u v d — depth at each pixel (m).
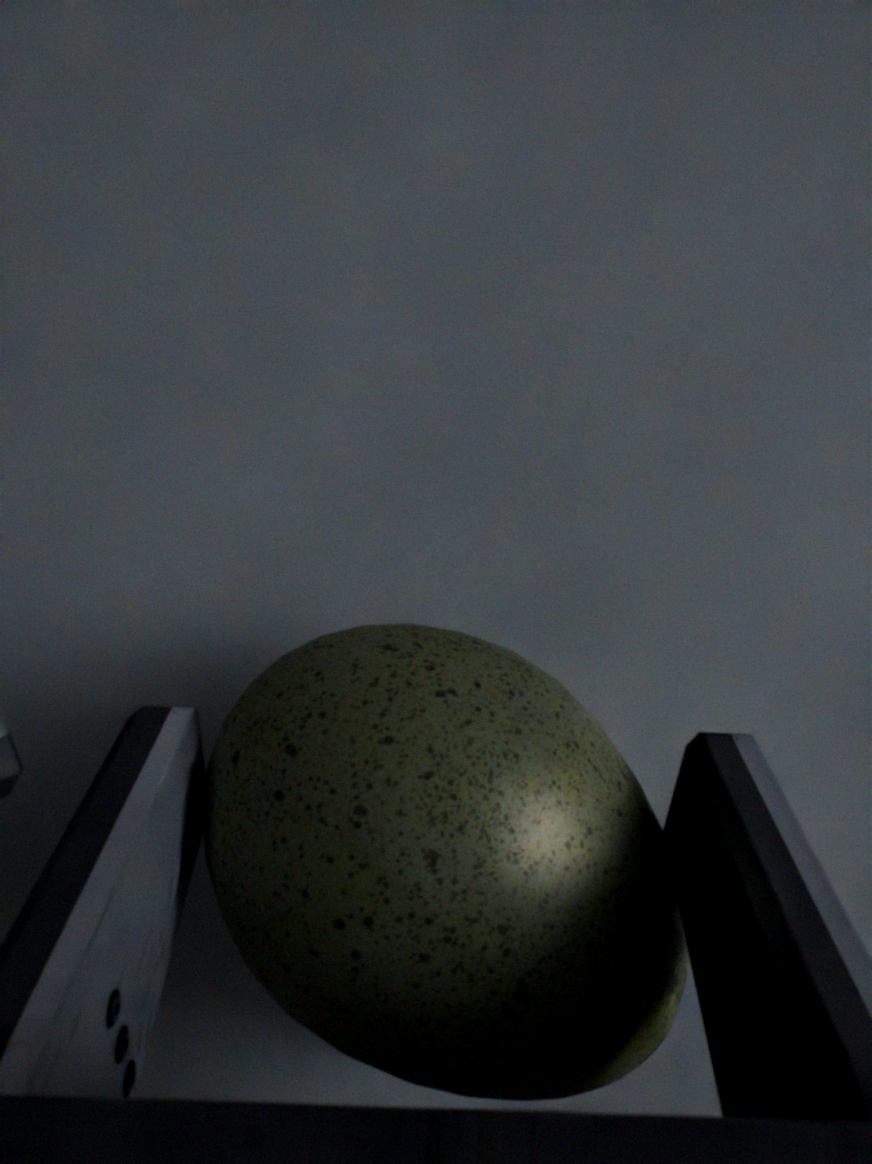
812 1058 0.081
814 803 0.165
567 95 0.158
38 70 0.155
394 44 0.157
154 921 0.107
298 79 0.157
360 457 0.160
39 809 0.160
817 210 0.161
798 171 0.160
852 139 0.160
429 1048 0.109
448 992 0.105
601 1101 0.166
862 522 0.163
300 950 0.107
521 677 0.121
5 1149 0.058
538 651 0.162
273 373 0.159
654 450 0.161
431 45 0.157
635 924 0.114
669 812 0.130
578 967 0.109
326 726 0.111
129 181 0.156
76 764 0.160
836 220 0.161
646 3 0.158
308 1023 0.114
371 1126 0.061
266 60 0.156
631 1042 0.118
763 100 0.160
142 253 0.157
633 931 0.114
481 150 0.158
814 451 0.162
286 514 0.160
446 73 0.158
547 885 0.107
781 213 0.161
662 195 0.160
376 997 0.106
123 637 0.160
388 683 0.114
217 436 0.159
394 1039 0.109
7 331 0.157
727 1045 0.102
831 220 0.161
